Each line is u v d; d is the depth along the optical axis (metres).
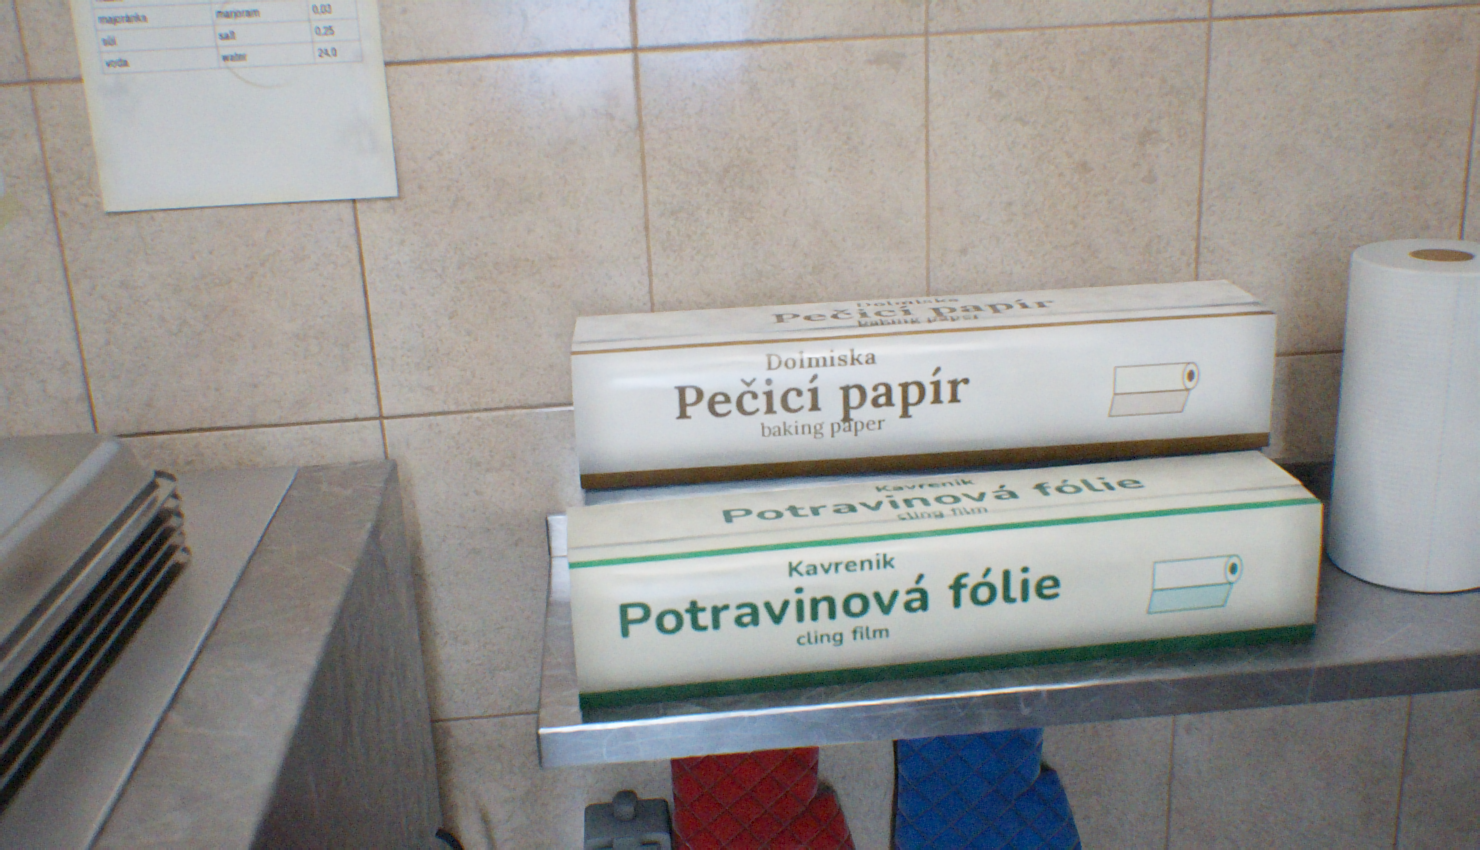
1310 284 1.174
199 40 1.046
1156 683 0.951
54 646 0.729
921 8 1.083
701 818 1.219
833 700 0.940
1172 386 1.034
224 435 1.136
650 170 1.102
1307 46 1.115
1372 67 1.125
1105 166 1.130
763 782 1.213
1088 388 1.032
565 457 1.165
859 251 1.134
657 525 0.968
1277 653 0.972
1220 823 1.323
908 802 1.236
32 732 0.699
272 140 1.070
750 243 1.125
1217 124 1.128
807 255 1.132
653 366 1.011
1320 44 1.116
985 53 1.096
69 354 1.107
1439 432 1.009
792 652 0.948
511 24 1.061
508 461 1.162
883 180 1.119
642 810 1.249
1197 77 1.115
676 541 0.947
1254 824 1.327
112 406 1.122
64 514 0.785
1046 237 1.144
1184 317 1.024
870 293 1.145
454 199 1.096
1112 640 0.971
